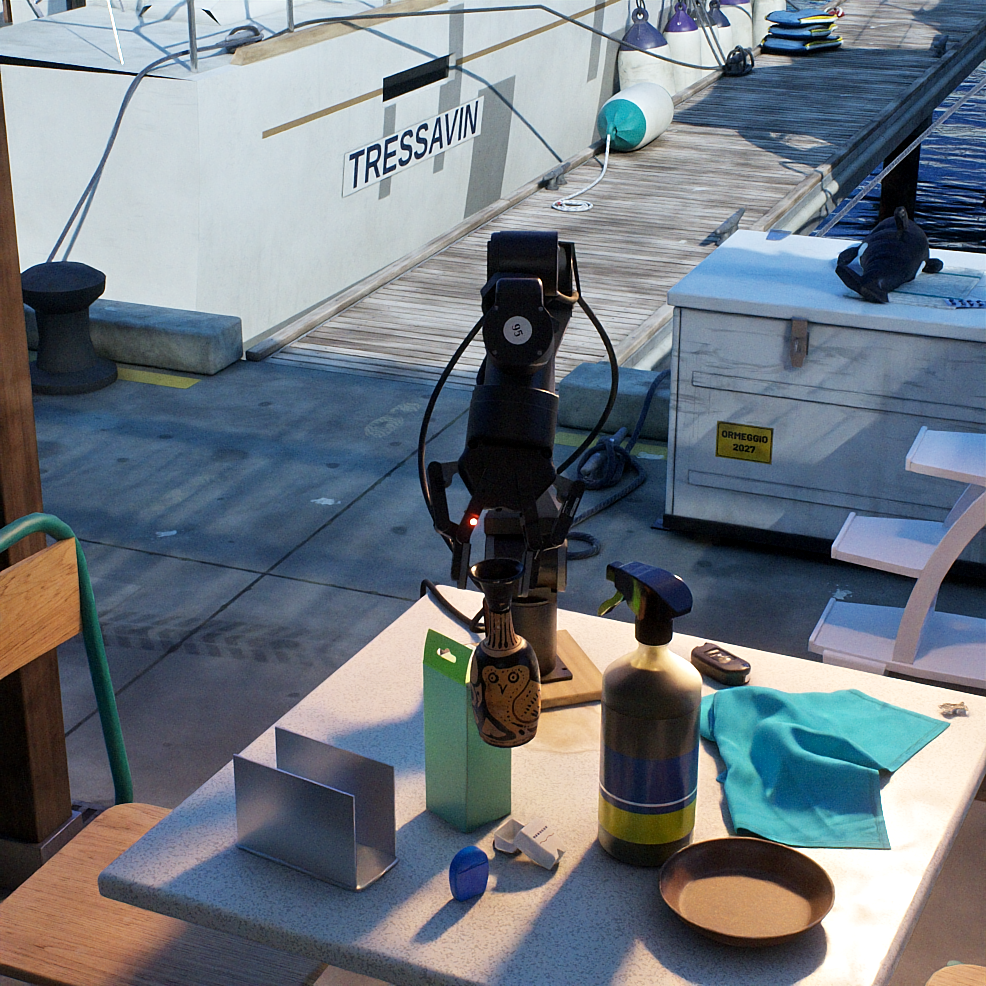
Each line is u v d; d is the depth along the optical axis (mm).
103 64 6590
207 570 4021
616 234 6507
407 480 4479
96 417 4864
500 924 1616
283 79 6901
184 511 4309
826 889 1632
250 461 4588
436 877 1680
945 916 2893
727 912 1625
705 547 4131
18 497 2725
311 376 5156
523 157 9113
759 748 1856
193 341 5132
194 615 3826
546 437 1621
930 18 10747
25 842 2911
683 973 1555
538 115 9135
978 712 1952
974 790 1829
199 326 5165
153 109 6511
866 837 1737
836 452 3942
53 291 4920
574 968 1561
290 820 1674
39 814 2897
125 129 6581
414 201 8117
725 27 11064
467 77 8281
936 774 1841
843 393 3887
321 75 7139
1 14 9111
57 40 6943
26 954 2050
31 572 2175
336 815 1640
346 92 7334
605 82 9883
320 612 3838
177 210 6617
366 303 5771
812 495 3992
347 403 4962
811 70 9286
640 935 1602
